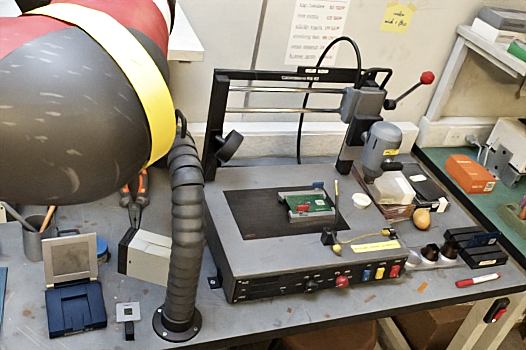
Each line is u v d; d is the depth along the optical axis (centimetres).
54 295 88.9
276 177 121.3
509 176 152.9
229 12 119.0
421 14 138.3
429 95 157.4
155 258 94.6
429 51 147.0
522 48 129.1
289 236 104.8
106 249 98.7
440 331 186.2
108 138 27.3
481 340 144.0
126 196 113.6
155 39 34.3
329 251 103.6
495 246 126.6
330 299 104.3
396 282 112.4
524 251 128.4
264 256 98.5
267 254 99.1
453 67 148.5
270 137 138.4
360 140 116.3
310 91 110.2
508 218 136.6
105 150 27.4
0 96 25.2
